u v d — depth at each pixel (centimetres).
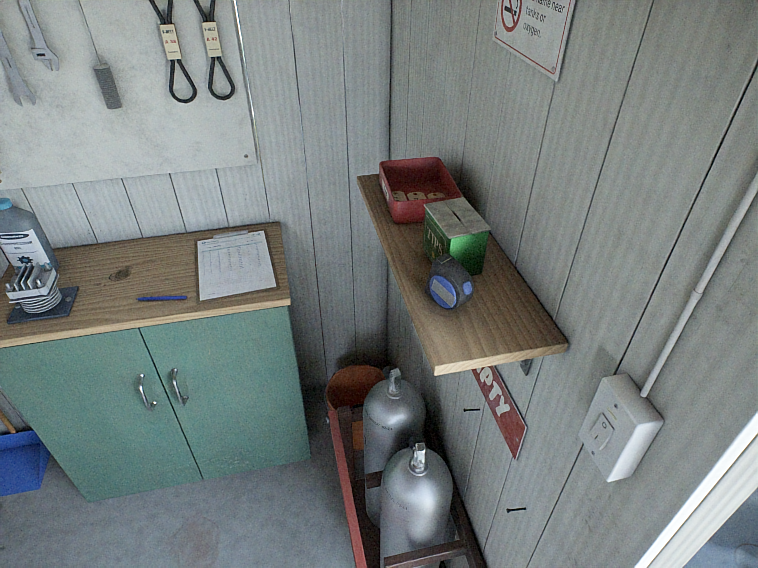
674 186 48.6
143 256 155.0
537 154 72.6
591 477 70.7
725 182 42.9
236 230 165.8
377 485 144.9
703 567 169.1
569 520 78.9
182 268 150.3
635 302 56.5
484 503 119.3
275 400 166.0
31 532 179.5
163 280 145.9
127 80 132.0
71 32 122.8
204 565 170.6
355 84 147.4
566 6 60.3
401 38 131.6
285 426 175.8
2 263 158.5
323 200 169.2
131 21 124.0
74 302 138.8
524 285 80.9
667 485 55.5
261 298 139.6
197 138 145.3
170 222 162.1
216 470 183.3
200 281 144.8
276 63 139.2
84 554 173.6
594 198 61.1
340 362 221.7
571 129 63.7
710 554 172.2
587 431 63.7
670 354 52.2
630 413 55.0
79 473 167.7
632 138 53.2
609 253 59.8
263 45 135.6
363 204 173.6
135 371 144.7
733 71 40.8
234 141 148.2
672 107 47.4
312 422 214.2
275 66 139.6
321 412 218.1
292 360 155.8
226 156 150.5
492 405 103.5
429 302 77.9
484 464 115.3
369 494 166.3
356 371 206.3
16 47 122.3
